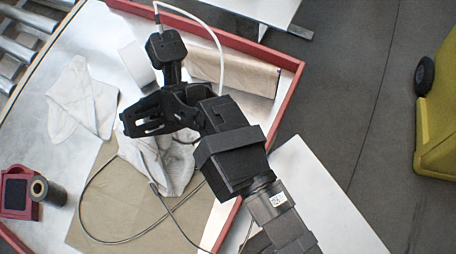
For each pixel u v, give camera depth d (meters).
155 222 0.658
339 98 1.550
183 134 0.696
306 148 0.830
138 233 0.654
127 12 0.871
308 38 1.655
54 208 0.672
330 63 1.622
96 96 0.766
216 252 0.599
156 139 0.633
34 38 0.988
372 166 1.425
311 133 1.488
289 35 1.686
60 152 0.722
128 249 0.640
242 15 0.807
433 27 1.726
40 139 0.735
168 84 0.446
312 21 1.721
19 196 0.650
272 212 0.343
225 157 0.346
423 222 1.317
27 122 0.753
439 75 1.322
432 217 1.323
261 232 0.748
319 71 1.605
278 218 0.345
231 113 0.383
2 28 1.810
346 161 1.437
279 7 0.811
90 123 0.723
